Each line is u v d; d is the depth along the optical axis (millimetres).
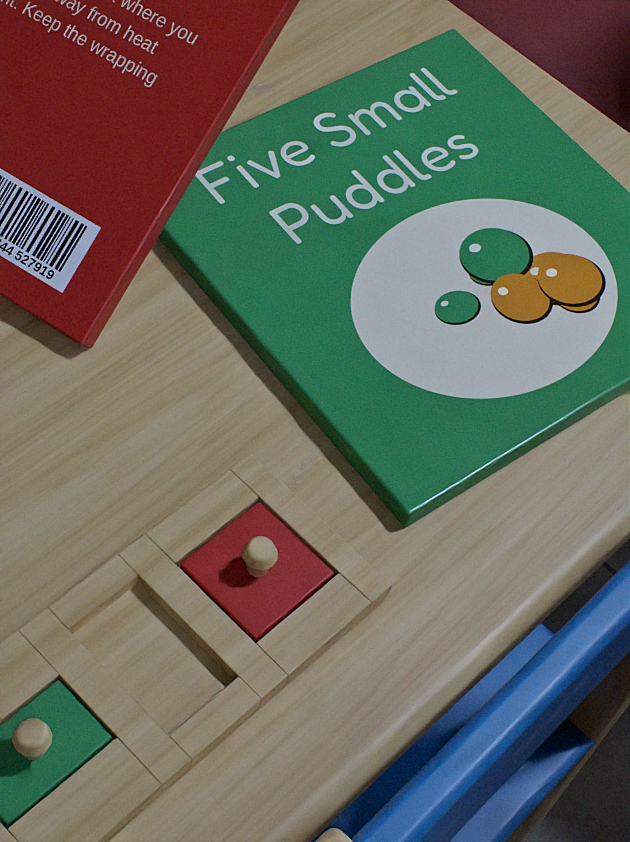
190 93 576
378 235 620
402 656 524
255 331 585
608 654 545
